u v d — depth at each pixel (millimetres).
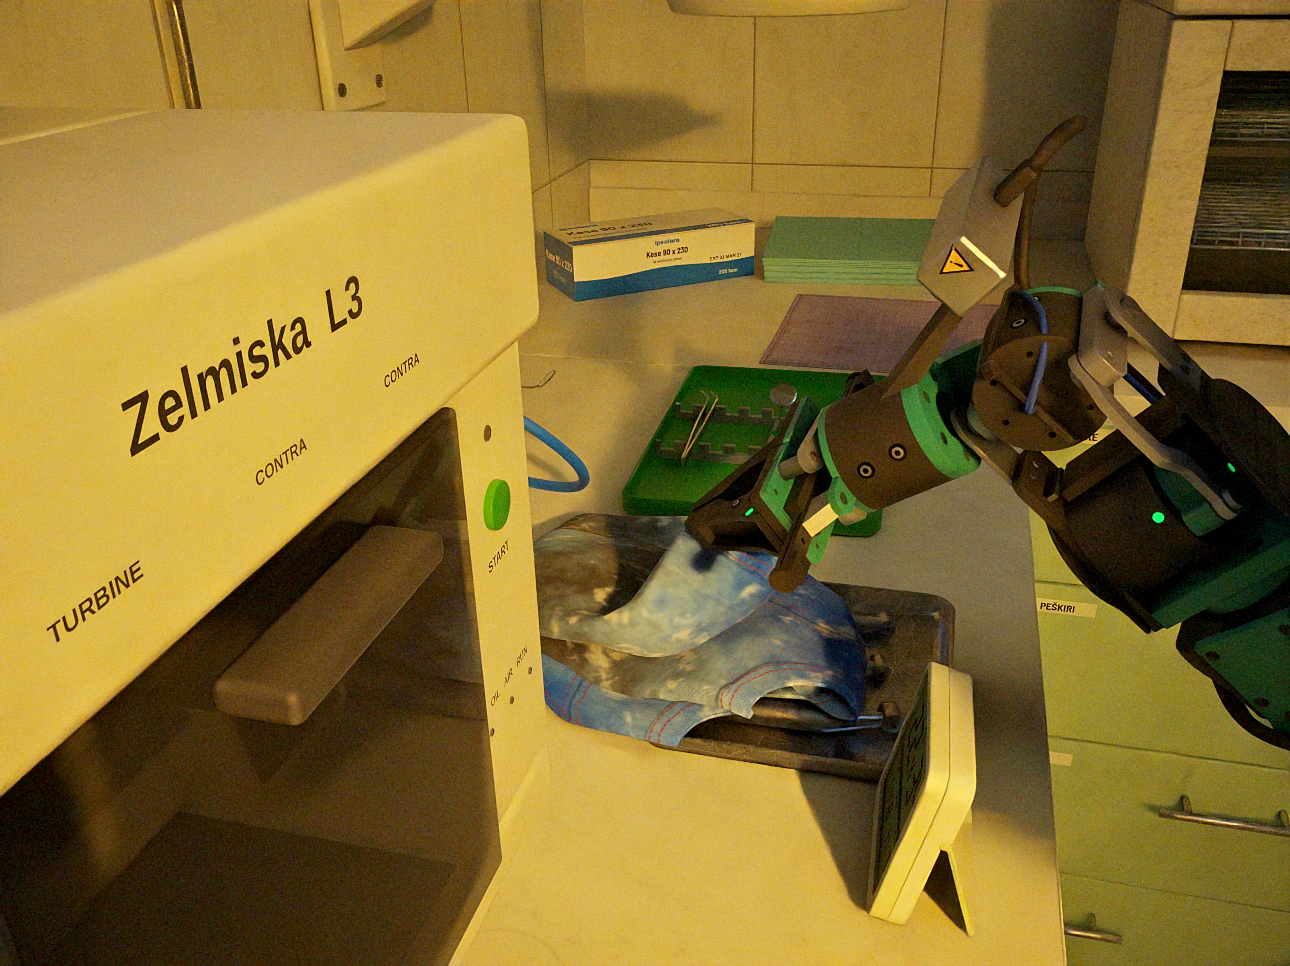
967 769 444
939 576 735
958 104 1497
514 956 467
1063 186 1507
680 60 1566
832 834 527
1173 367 449
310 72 933
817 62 1521
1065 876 1302
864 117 1535
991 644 664
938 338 479
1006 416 482
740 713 566
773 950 467
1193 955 1303
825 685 574
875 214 1570
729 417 960
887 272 1337
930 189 1553
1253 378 1042
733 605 607
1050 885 495
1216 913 1270
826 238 1435
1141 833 1249
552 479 881
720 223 1365
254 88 862
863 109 1531
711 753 574
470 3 1218
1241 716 496
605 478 880
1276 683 474
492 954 469
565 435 958
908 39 1479
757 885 499
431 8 1131
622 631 589
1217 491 448
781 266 1354
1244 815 1206
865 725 582
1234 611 487
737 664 589
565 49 1518
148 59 748
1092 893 1303
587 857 517
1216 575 477
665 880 503
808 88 1538
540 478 883
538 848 523
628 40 1573
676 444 894
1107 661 1170
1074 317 468
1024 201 492
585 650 615
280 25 887
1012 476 506
